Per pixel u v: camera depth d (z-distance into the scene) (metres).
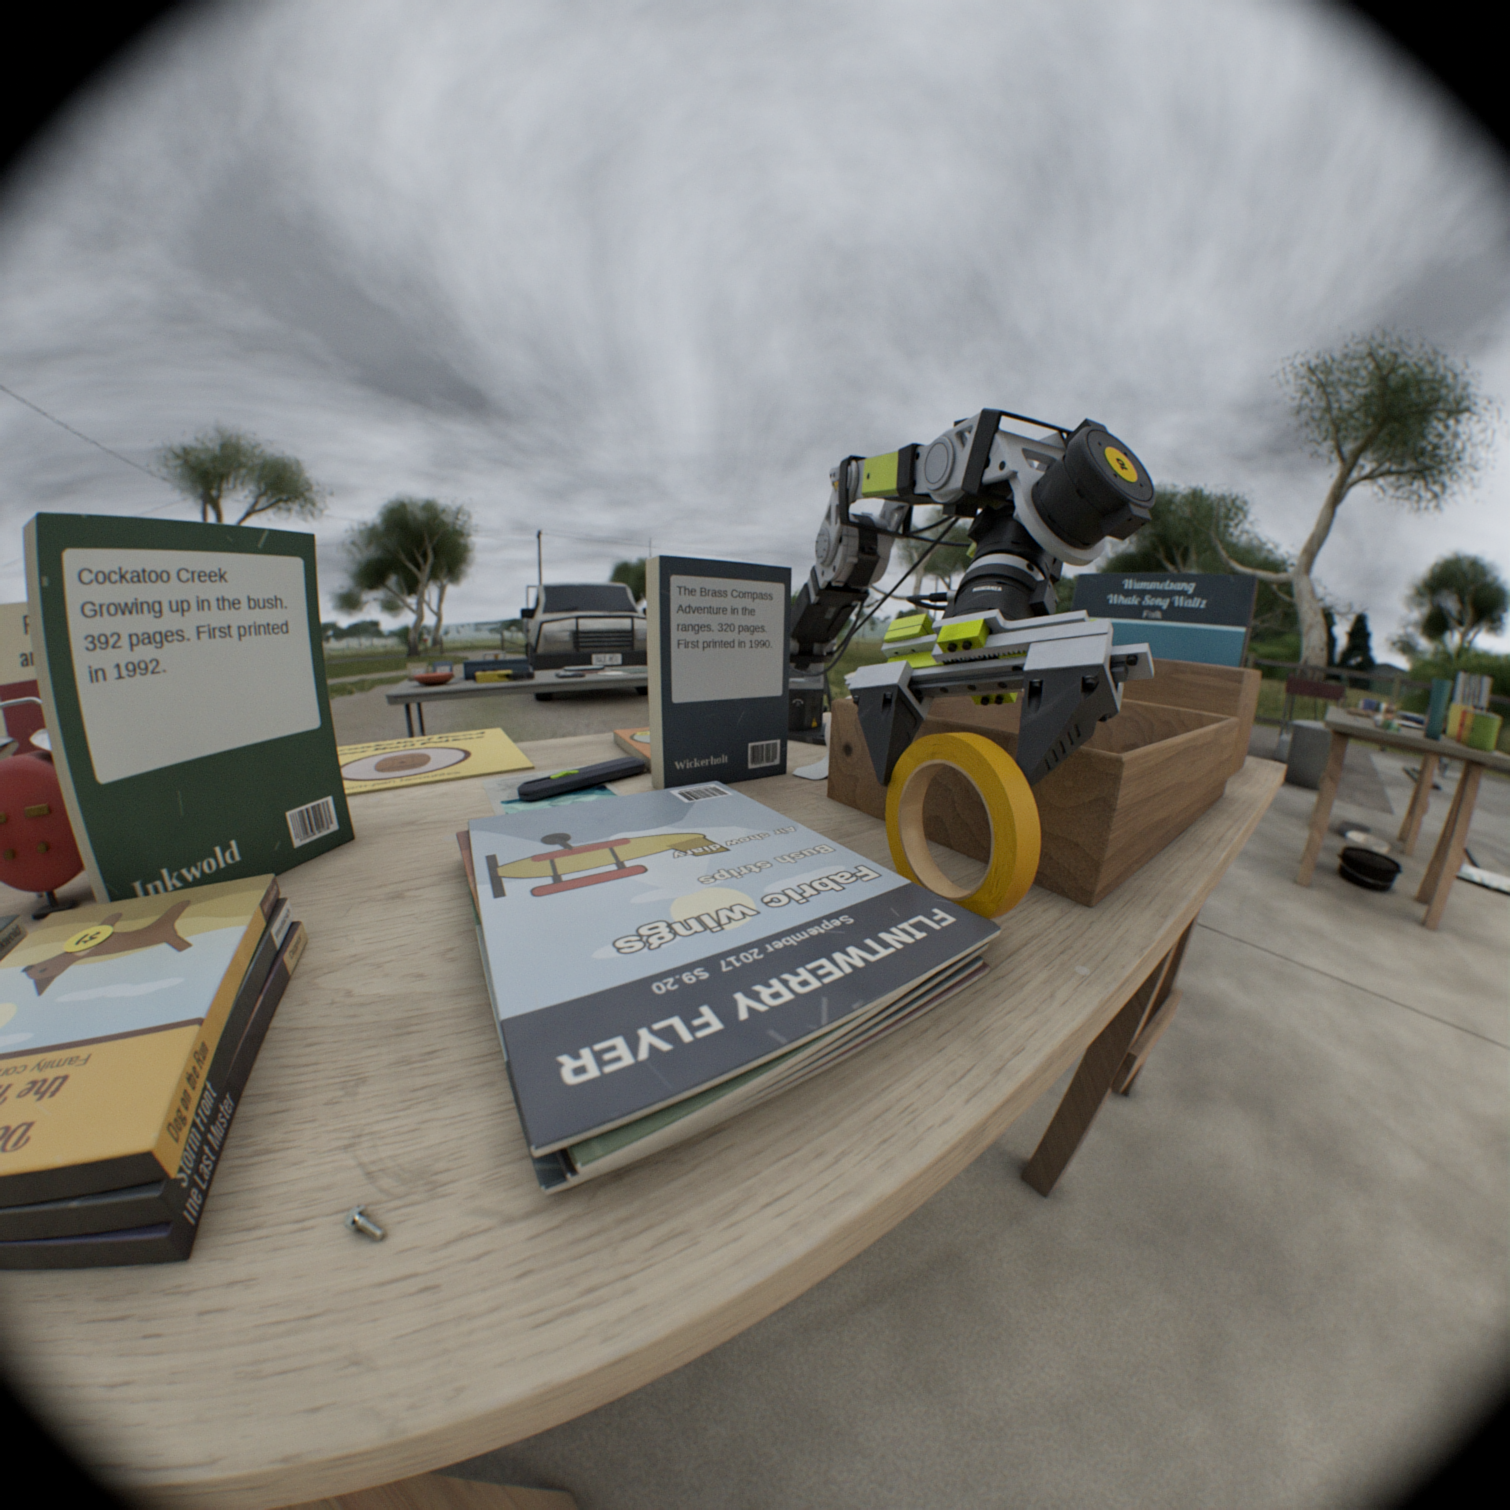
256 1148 0.114
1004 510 0.326
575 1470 0.335
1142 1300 0.498
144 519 0.181
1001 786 0.231
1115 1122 0.834
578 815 0.359
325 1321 0.074
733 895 0.253
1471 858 1.717
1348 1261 0.426
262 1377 0.056
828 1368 0.480
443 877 0.317
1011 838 0.227
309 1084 0.145
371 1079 0.155
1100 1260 0.577
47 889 0.193
